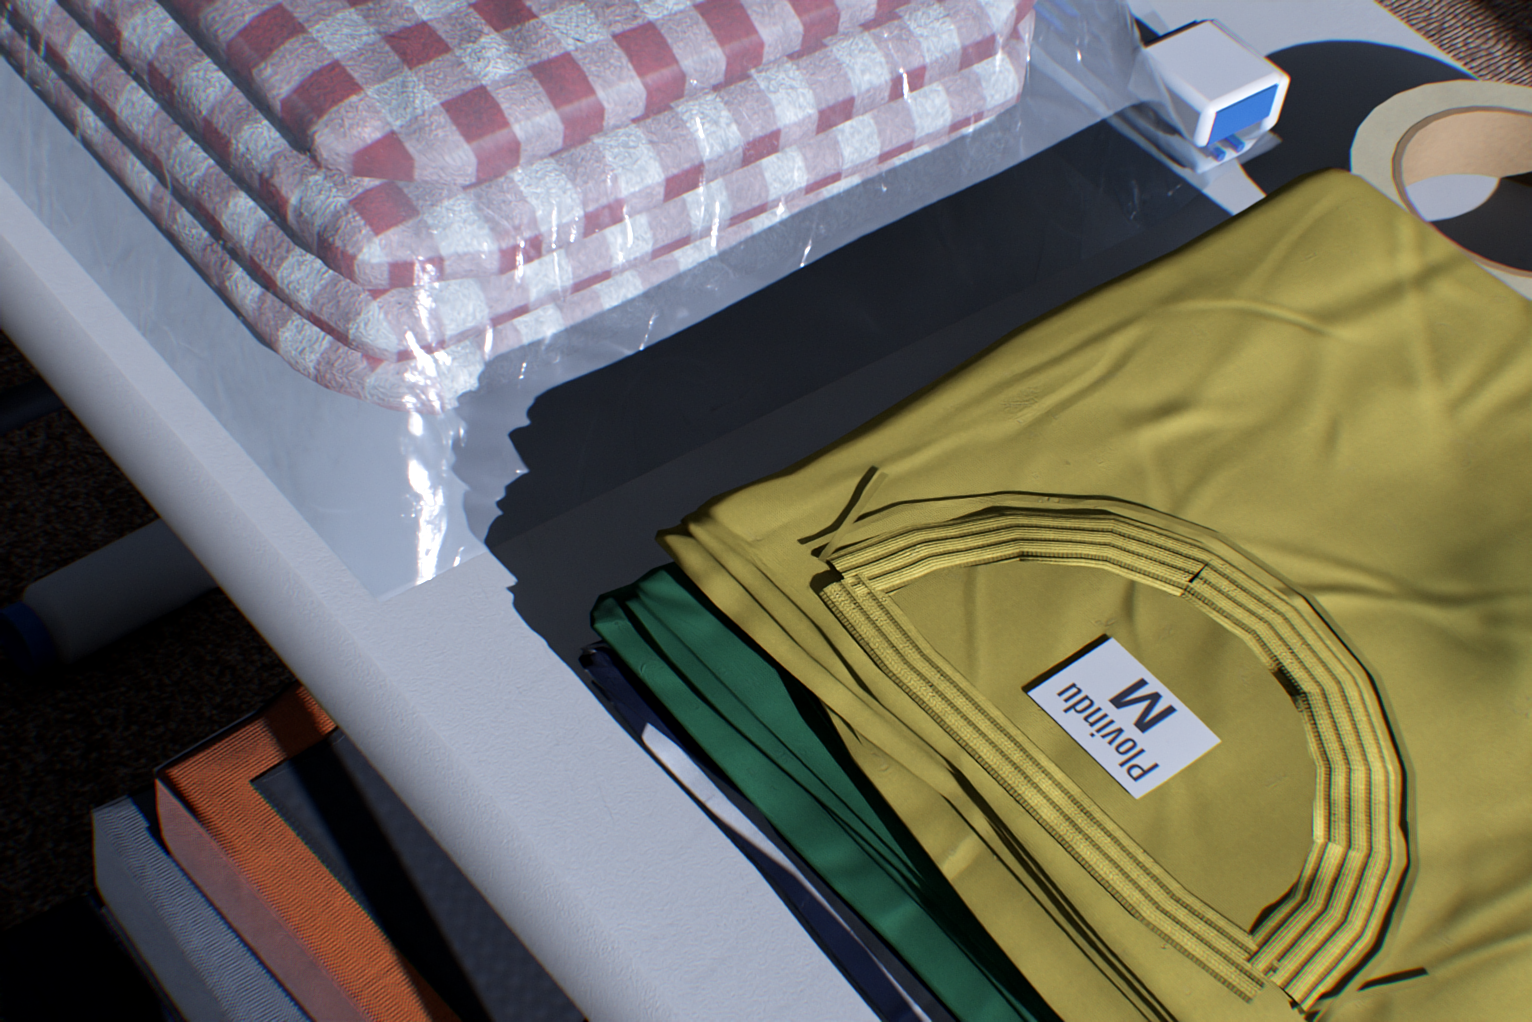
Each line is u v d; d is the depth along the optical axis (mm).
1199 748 635
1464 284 756
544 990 1178
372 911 1195
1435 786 643
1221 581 666
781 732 661
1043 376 712
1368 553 682
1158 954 601
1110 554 668
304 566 732
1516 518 699
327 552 736
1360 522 689
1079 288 840
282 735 1250
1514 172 896
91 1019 1349
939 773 634
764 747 664
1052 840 617
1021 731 633
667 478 768
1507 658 667
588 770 700
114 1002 1356
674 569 689
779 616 657
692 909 676
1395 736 646
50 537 1678
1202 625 658
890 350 812
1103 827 618
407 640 720
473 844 701
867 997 665
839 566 660
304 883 1204
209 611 1655
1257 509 687
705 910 676
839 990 666
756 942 672
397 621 724
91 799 1557
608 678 701
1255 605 663
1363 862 622
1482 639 671
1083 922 608
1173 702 642
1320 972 599
